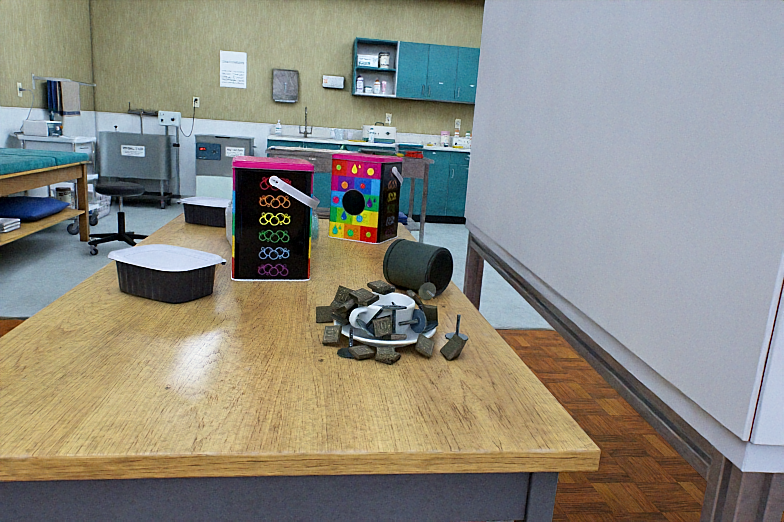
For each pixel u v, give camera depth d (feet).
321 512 2.158
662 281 2.184
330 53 23.107
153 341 2.816
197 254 3.713
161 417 2.123
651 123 2.323
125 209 21.483
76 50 20.614
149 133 22.883
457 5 23.321
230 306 3.410
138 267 3.408
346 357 2.764
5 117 15.998
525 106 4.000
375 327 2.870
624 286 2.473
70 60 20.139
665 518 5.825
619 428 7.579
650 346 2.245
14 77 16.458
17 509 2.004
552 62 3.506
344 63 23.257
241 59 22.725
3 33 15.820
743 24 1.811
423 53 22.522
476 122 5.519
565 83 3.275
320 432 2.093
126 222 19.040
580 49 3.086
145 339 2.834
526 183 3.888
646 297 2.292
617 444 7.175
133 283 3.459
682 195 2.084
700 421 1.951
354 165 5.441
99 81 22.276
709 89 1.961
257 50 22.741
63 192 16.653
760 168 1.702
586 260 2.870
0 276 12.286
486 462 2.061
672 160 2.159
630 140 2.487
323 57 23.106
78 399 2.214
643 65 2.411
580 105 3.046
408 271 3.844
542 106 3.646
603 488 6.247
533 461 2.084
